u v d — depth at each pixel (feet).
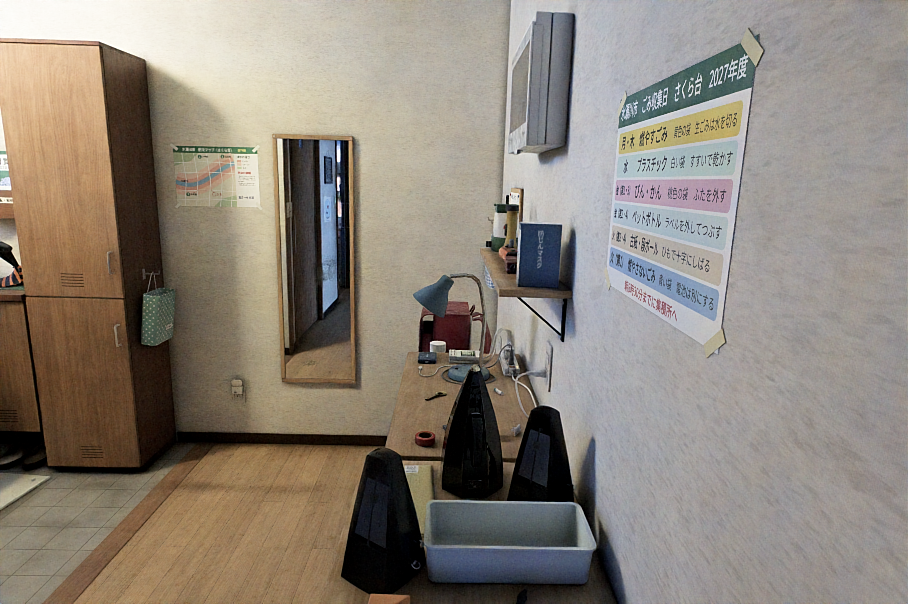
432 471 4.318
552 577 3.130
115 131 8.915
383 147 10.111
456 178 10.243
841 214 1.395
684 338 2.295
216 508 9.011
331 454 10.878
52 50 8.460
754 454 1.759
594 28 3.881
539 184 6.089
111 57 8.764
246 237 10.407
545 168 5.732
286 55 9.768
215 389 11.009
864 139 1.324
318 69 9.823
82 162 8.802
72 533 8.288
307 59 9.787
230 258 10.483
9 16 9.575
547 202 5.567
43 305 9.262
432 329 8.769
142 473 9.995
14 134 8.701
